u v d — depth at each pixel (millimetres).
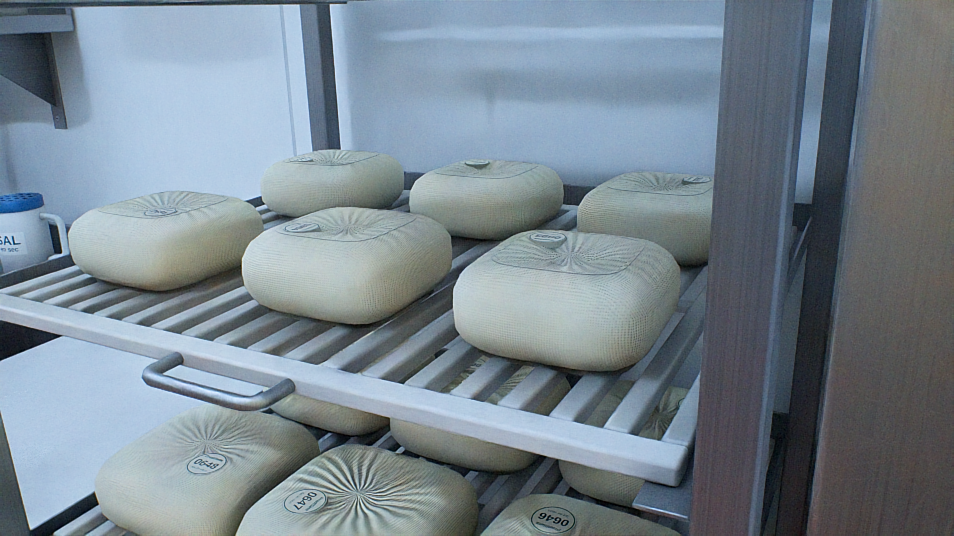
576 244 551
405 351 531
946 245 163
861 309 175
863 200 168
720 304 335
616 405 826
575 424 432
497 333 491
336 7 1085
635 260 506
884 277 170
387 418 906
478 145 1045
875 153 164
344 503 677
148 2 789
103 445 983
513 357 504
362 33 1078
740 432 348
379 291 551
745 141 311
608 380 488
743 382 340
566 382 904
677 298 535
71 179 1463
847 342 178
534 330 479
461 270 714
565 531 625
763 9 294
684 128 914
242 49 1183
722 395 347
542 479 822
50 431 1020
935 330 169
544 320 475
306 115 1163
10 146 1522
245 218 697
